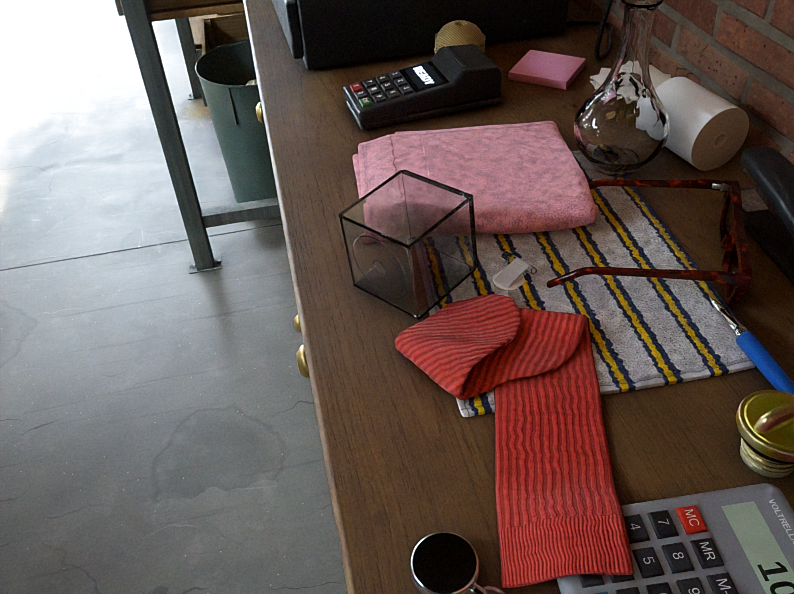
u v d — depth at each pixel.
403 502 0.475
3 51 3.497
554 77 0.913
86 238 2.288
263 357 1.853
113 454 1.644
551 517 0.443
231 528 1.487
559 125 0.841
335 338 0.593
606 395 0.534
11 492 1.581
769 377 0.525
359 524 0.464
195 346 1.896
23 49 3.504
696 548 0.420
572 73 0.920
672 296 0.606
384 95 0.854
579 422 0.511
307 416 1.700
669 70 0.922
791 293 0.607
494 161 0.751
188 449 1.645
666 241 0.662
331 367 0.569
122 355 1.884
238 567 1.422
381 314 0.613
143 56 1.719
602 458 0.488
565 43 1.016
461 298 0.617
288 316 1.966
